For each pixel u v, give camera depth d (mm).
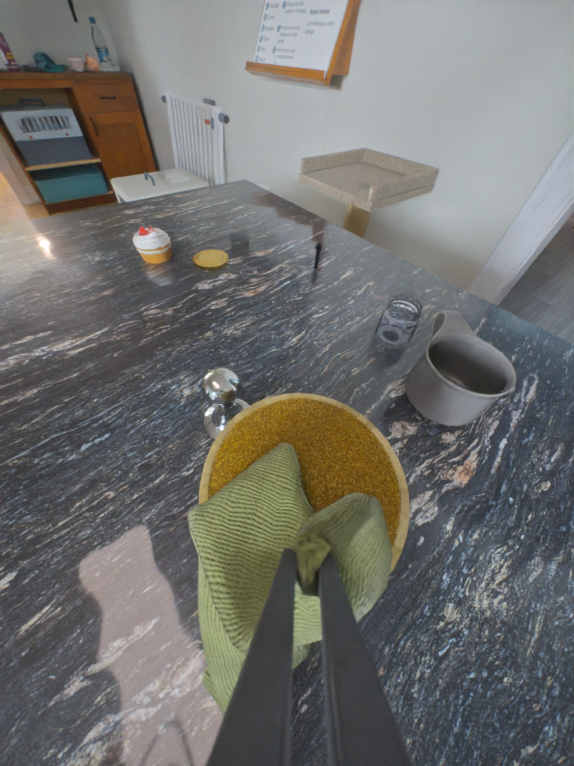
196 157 1958
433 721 179
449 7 676
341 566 107
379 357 391
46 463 277
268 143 1354
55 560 227
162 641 199
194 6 1322
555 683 192
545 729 179
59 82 1888
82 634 199
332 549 106
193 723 175
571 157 625
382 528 118
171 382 348
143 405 325
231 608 118
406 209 980
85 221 638
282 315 443
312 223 679
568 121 615
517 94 655
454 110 757
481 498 271
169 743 170
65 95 2163
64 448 288
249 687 57
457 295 499
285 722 52
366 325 435
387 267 554
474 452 302
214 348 390
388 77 841
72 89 1950
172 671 189
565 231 2472
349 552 109
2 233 586
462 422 304
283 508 148
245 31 1163
